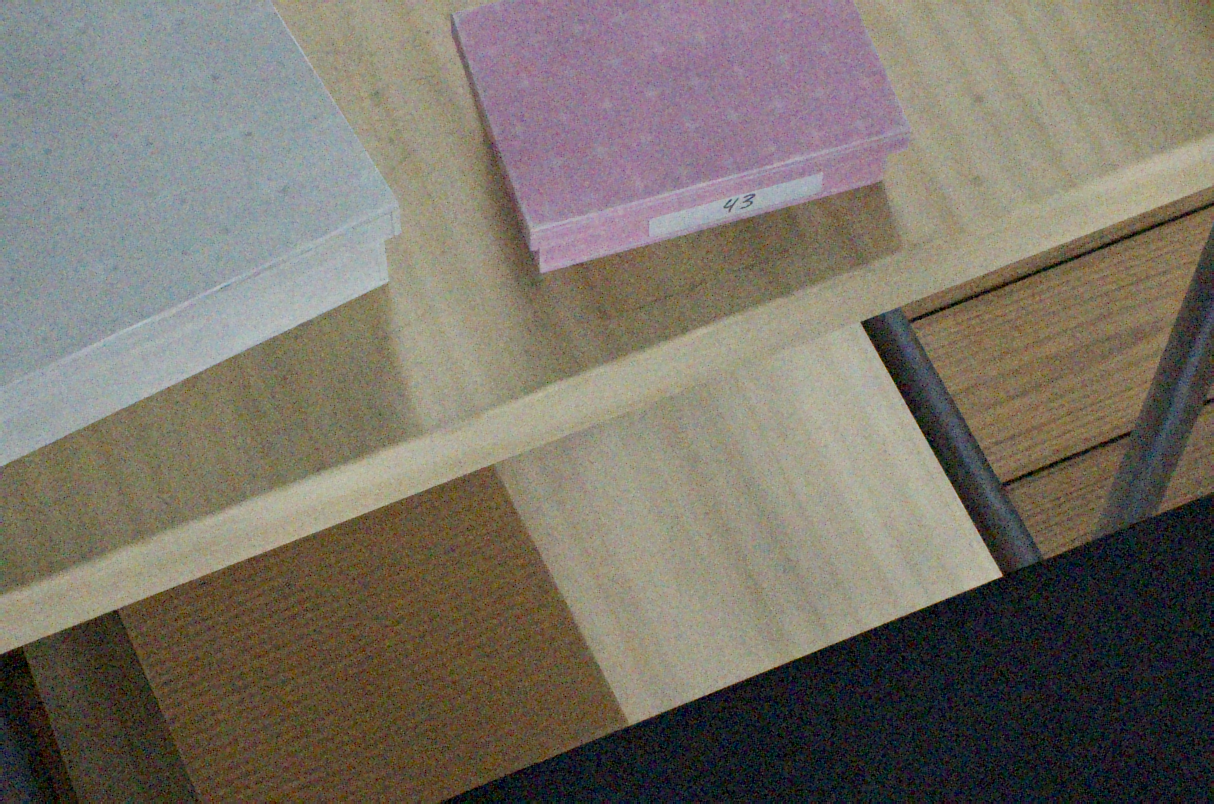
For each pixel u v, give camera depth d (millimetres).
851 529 1556
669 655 1518
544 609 1433
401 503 1463
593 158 853
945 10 925
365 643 1423
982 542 1552
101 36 857
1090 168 894
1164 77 911
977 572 1543
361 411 849
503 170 858
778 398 1597
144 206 826
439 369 857
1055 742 946
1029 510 1816
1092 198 900
